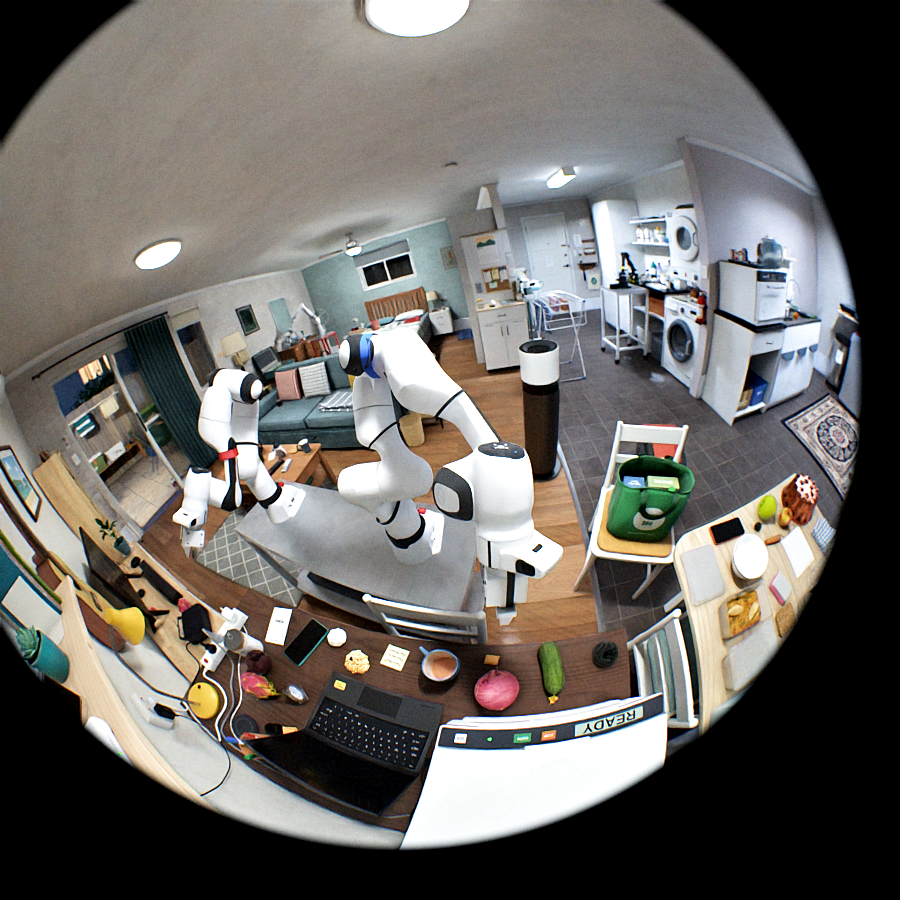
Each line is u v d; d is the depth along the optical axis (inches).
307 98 25.14
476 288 126.70
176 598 31.29
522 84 26.46
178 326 115.96
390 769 5.87
